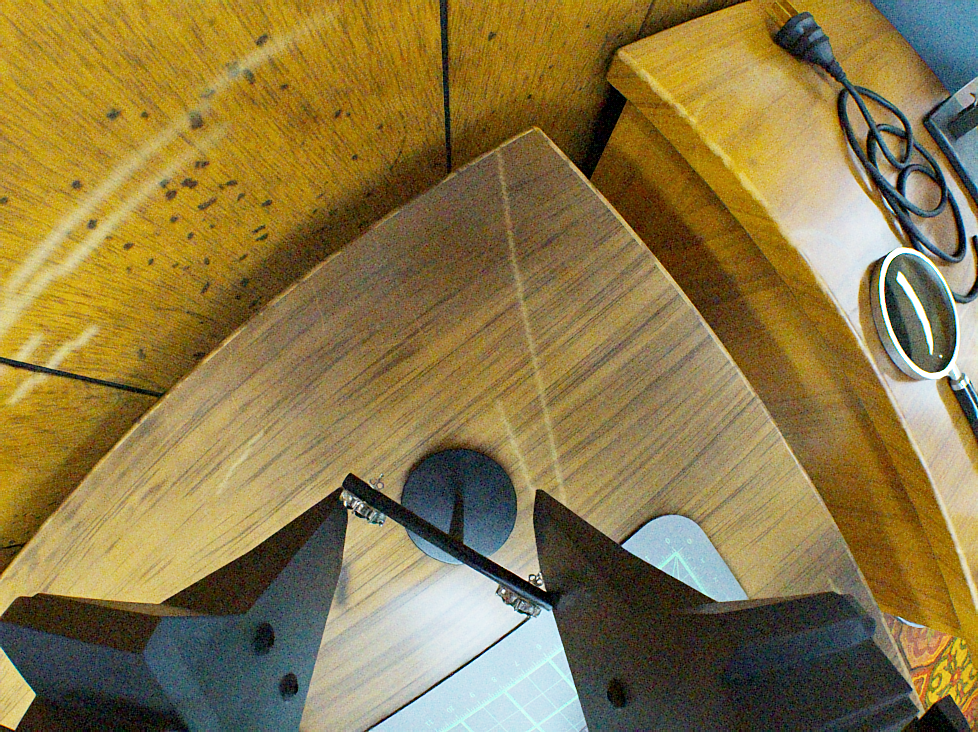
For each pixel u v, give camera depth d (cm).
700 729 5.1
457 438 20.3
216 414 19.6
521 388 20.6
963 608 22.1
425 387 20.4
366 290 20.5
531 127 21.8
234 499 19.4
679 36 22.0
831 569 21.0
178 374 24.7
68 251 12.2
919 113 23.4
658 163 27.5
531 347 20.8
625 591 7.8
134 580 18.7
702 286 32.7
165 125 11.4
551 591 11.0
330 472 19.8
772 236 22.2
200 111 12.0
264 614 7.1
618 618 7.7
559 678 19.5
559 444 20.5
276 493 19.6
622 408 20.9
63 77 7.4
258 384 19.9
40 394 16.0
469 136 24.8
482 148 27.0
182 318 20.9
